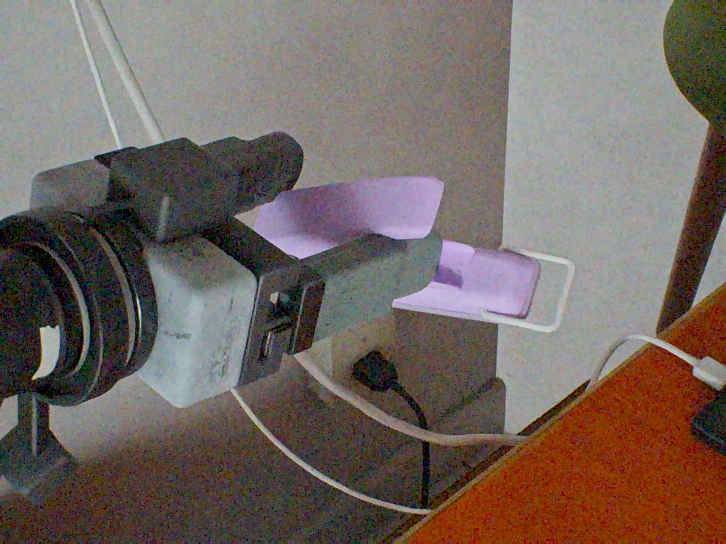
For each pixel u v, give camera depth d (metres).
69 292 0.623
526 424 1.847
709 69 1.590
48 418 0.679
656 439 0.855
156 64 1.229
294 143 0.756
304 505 1.661
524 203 2.088
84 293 0.624
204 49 1.255
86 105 1.201
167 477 1.483
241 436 1.530
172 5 1.211
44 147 1.193
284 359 1.518
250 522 1.609
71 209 0.644
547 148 2.157
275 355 0.667
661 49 2.290
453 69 1.480
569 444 0.854
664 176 2.116
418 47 1.431
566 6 2.360
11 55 1.132
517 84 2.245
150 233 0.644
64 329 0.618
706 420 0.850
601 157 2.143
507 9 1.491
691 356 0.885
